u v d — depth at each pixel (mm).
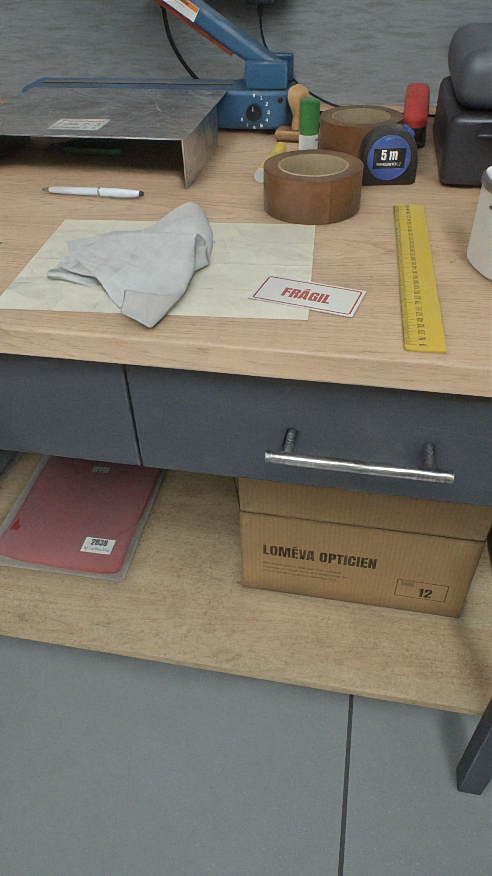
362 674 1013
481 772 1011
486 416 545
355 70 1070
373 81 1076
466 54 706
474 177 762
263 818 1053
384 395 551
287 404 578
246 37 920
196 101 895
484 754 968
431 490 614
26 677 1257
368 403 560
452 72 769
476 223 597
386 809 1058
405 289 580
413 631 1069
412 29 1017
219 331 539
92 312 570
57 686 1240
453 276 603
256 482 946
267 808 1064
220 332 538
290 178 683
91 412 634
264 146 930
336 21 1029
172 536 1243
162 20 1076
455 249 648
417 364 498
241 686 1230
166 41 1096
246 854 1014
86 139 950
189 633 1079
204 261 619
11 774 1118
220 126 980
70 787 1098
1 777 1114
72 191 790
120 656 1286
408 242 657
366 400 558
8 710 1206
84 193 789
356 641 1058
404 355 503
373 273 612
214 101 892
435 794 1074
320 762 1118
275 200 707
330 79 1086
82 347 552
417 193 769
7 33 1137
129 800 1080
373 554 1017
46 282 617
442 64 1040
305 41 1056
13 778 1112
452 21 1000
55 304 582
